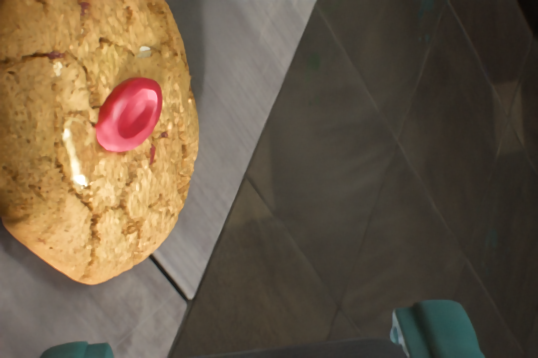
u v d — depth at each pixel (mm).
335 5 2086
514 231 2590
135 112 416
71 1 403
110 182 411
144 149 423
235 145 493
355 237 2122
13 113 386
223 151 487
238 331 1870
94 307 430
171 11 463
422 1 2311
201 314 1804
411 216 2268
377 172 2180
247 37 500
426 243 2308
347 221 2104
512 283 2579
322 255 2045
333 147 2075
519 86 2619
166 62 435
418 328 229
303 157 2008
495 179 2527
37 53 393
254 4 504
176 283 466
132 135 412
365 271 2145
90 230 409
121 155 414
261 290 1915
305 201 2010
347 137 2108
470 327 229
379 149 2186
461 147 2419
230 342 1855
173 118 436
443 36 2370
